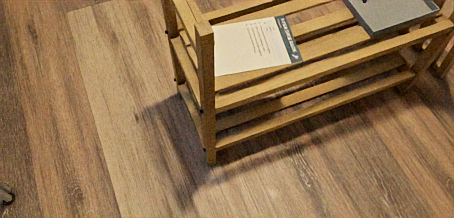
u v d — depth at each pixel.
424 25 1.140
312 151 1.066
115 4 1.334
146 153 1.059
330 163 1.049
